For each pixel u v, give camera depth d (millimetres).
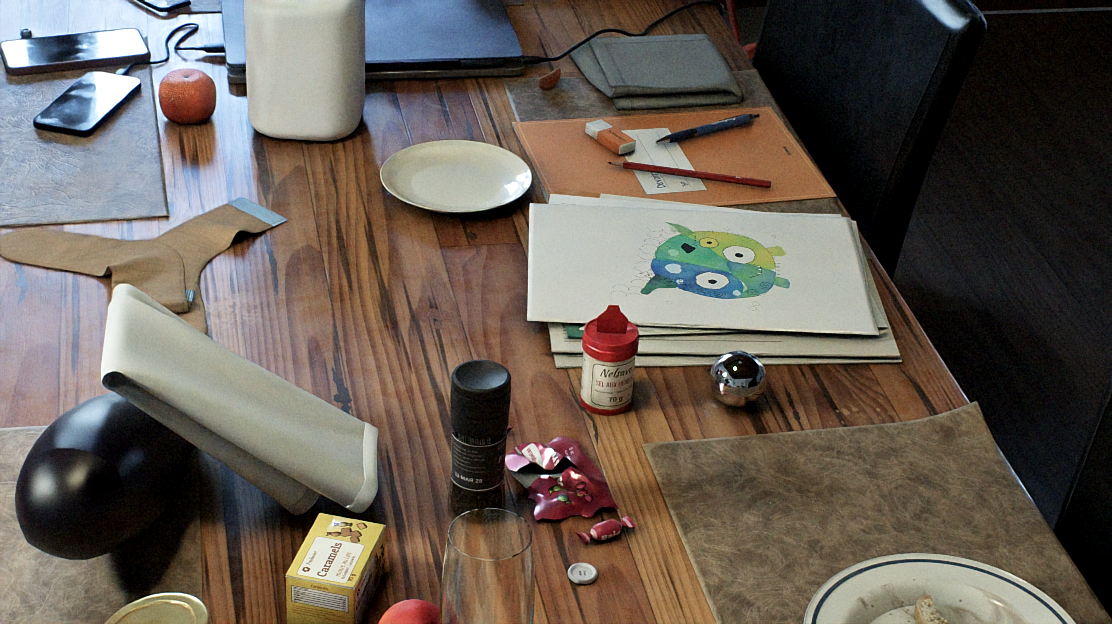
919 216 3642
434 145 2094
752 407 1741
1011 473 1675
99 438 1439
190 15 2381
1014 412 3117
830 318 1840
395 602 1497
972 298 3404
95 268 1876
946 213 3657
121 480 1424
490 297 1873
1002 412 3115
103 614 1466
